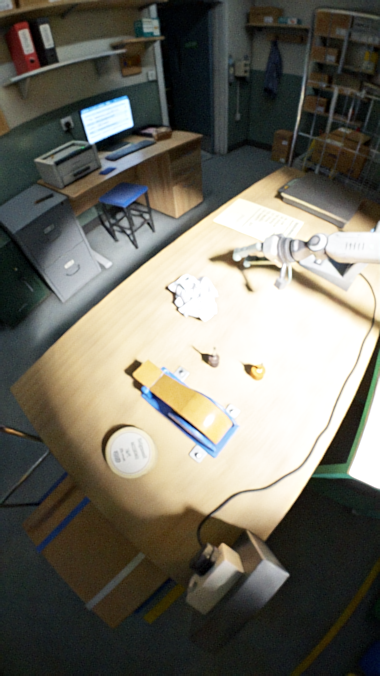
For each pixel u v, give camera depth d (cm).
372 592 74.8
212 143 309.7
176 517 42.6
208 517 41.9
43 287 179.4
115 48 128.0
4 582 80.5
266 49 208.6
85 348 64.0
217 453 48.3
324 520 101.2
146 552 38.7
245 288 72.2
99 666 58.9
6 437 129.0
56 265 161.0
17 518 103.1
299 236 84.4
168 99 339.0
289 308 67.9
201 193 235.3
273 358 60.3
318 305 68.1
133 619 77.3
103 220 237.0
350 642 60.4
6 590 77.9
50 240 143.2
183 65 243.8
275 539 98.9
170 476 47.2
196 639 18.7
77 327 67.7
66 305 182.6
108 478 46.9
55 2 65.3
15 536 97.1
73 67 119.9
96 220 230.1
